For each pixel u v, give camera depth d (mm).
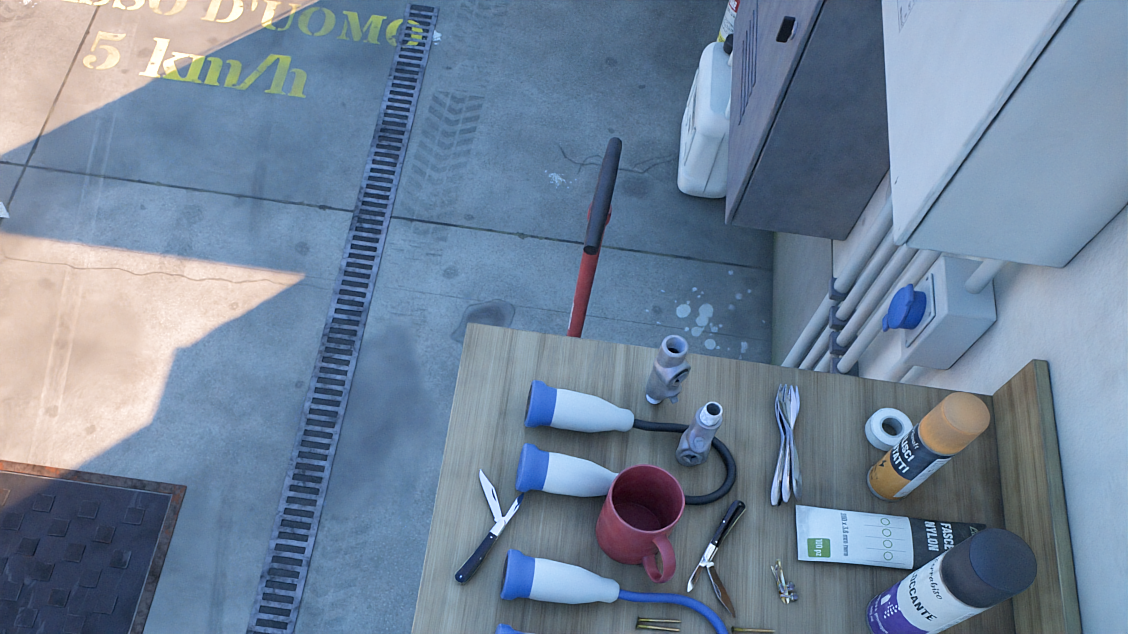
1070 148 808
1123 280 853
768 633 905
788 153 1497
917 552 934
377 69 2362
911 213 918
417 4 2466
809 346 1736
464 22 2448
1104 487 839
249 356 1998
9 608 1745
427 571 911
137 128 2240
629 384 1012
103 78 2299
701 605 898
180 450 1899
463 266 2126
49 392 1936
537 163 2264
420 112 2311
